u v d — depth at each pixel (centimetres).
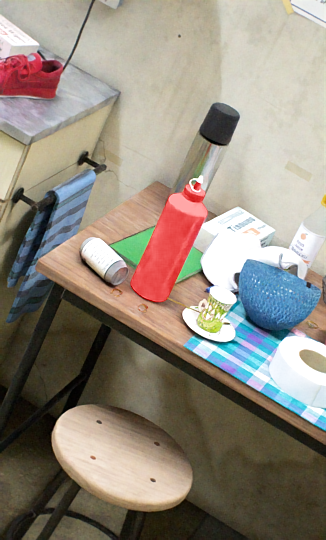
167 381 356.5
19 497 339.1
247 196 333.6
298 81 320.7
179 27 327.0
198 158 320.0
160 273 285.0
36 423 366.7
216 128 316.6
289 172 328.0
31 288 328.8
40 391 371.1
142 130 338.2
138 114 337.3
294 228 331.8
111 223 310.3
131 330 286.9
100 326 350.8
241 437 353.7
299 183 328.0
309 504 352.5
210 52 326.1
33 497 341.2
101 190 346.9
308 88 320.4
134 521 290.8
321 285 326.4
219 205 336.9
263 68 322.7
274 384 279.8
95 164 336.3
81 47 337.3
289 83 321.6
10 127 297.9
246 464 355.5
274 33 319.3
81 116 319.5
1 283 333.6
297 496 353.0
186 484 291.2
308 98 321.1
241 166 331.9
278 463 352.1
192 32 326.2
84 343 361.8
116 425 298.8
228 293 285.9
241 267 310.2
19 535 316.0
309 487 351.0
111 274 284.6
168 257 283.3
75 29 336.5
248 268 293.0
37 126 301.6
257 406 281.8
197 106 331.3
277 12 317.6
